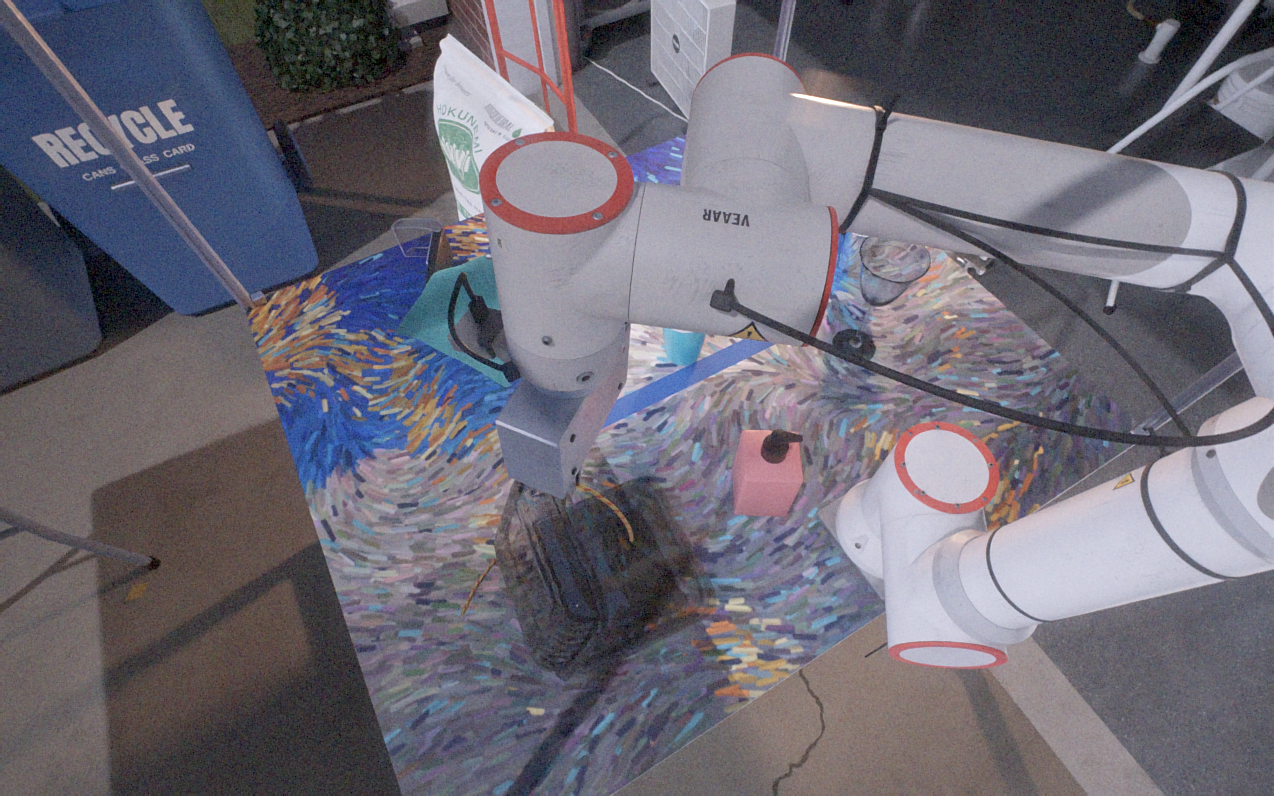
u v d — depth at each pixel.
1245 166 2.168
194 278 2.074
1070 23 3.104
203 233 1.966
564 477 0.467
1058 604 0.546
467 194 1.933
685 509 0.951
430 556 0.918
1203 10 2.802
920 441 0.754
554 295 0.344
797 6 3.211
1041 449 0.997
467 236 1.251
